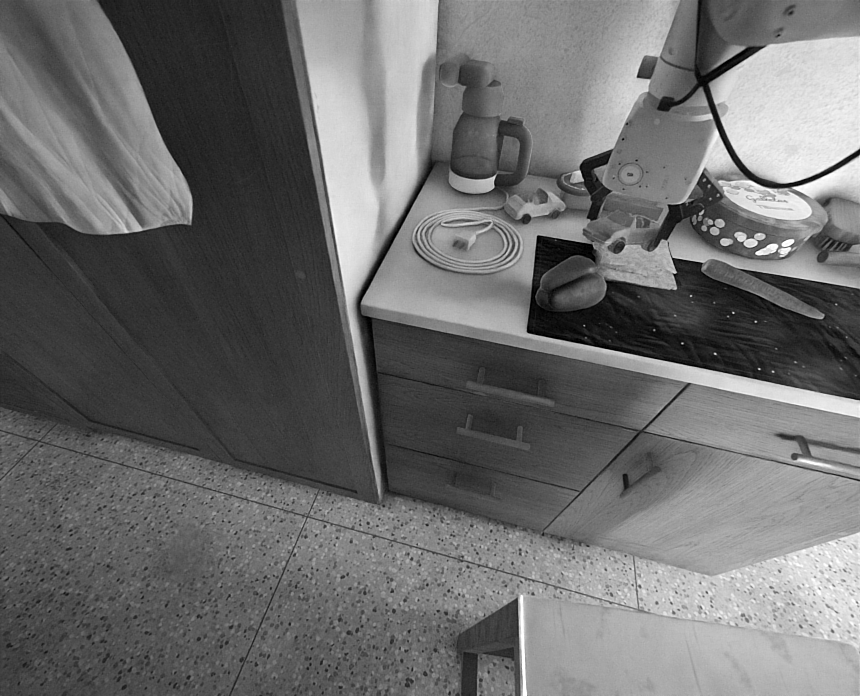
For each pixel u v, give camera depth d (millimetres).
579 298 502
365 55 428
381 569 1090
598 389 582
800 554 1161
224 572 1069
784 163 723
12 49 277
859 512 657
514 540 1154
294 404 791
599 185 502
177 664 938
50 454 1269
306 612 1017
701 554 950
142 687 908
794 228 610
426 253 630
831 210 700
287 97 330
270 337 627
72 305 690
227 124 370
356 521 1171
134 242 532
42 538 1106
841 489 622
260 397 805
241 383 777
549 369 575
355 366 648
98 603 1011
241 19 295
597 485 812
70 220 364
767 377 490
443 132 827
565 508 945
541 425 693
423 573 1087
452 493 1048
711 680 398
